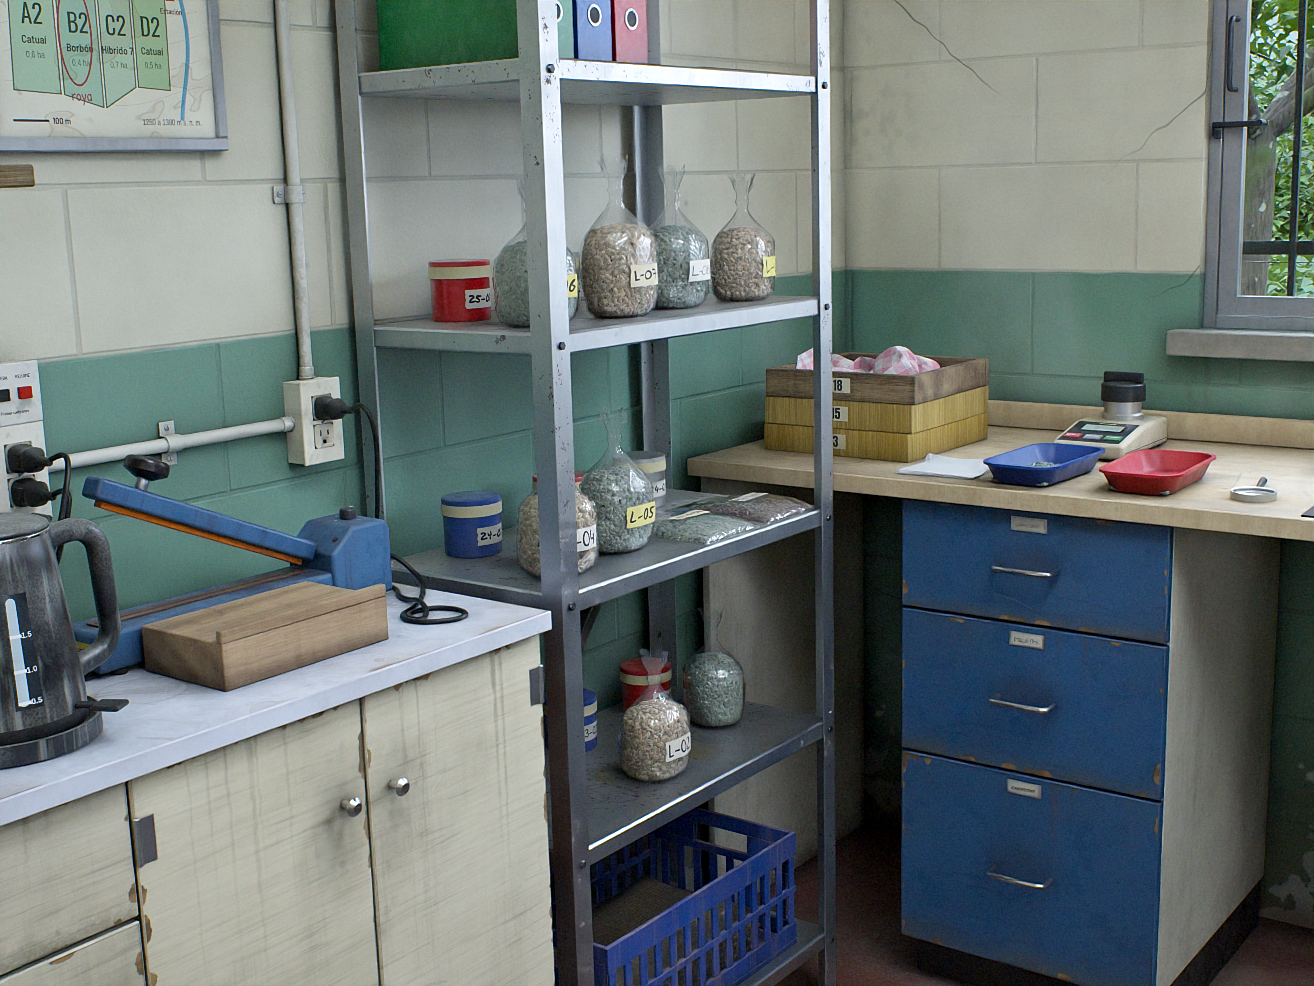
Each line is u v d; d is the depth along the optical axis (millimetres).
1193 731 2528
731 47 2892
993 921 2646
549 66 1940
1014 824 2591
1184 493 2412
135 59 1900
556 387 2012
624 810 2289
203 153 2004
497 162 2432
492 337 2061
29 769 1489
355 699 1773
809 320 3193
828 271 2510
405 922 1870
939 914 2708
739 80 2274
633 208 2708
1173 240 2865
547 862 2072
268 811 1688
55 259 1854
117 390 1938
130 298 1940
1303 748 2879
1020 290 3060
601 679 2761
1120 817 2475
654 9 2633
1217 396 2866
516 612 1997
